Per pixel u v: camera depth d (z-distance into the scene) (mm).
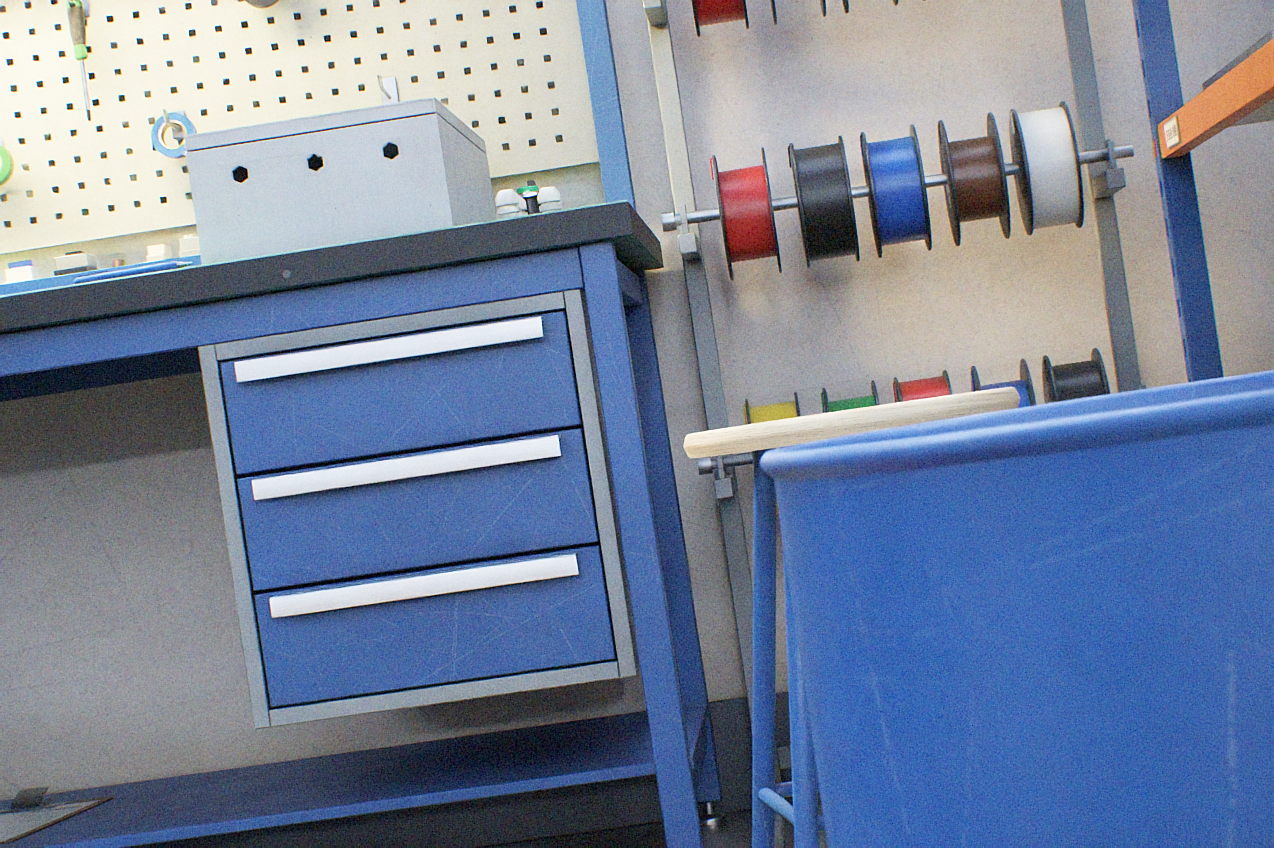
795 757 2308
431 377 3047
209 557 3812
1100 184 3551
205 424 3810
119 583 3822
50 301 3040
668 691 3022
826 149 3492
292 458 3059
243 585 3065
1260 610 786
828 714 930
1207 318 3257
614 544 3035
